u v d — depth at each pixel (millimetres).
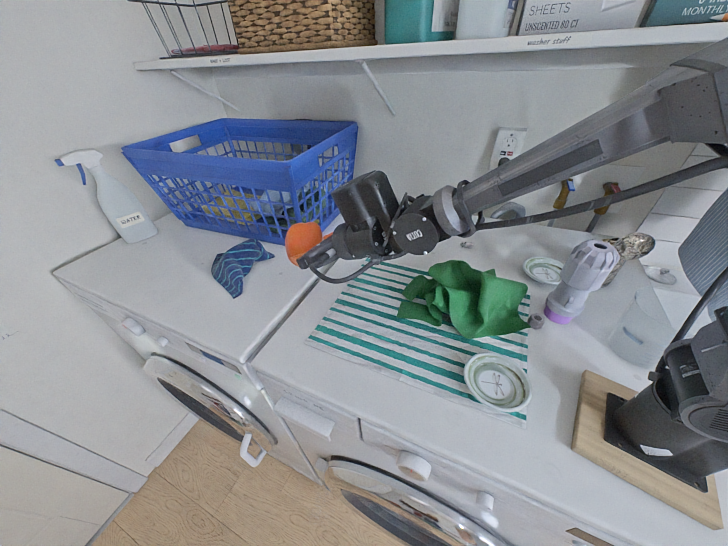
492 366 441
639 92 185
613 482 330
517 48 444
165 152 659
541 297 567
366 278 640
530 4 509
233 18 647
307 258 413
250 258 669
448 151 858
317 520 1055
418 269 655
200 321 566
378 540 1004
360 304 577
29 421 800
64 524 947
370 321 539
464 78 730
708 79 148
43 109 684
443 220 286
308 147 1003
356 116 911
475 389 412
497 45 452
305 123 867
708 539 289
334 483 637
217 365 582
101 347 921
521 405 380
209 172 658
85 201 797
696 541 289
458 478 394
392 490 523
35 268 737
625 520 304
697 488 308
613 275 556
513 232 759
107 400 978
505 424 385
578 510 312
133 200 783
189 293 635
